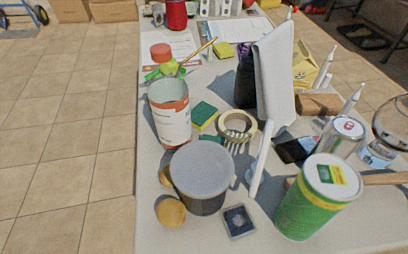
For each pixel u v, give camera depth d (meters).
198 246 0.391
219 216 0.424
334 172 0.288
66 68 2.072
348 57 2.136
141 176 0.484
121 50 2.290
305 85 0.606
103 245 1.070
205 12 1.056
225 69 0.756
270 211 0.430
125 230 1.111
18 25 2.645
